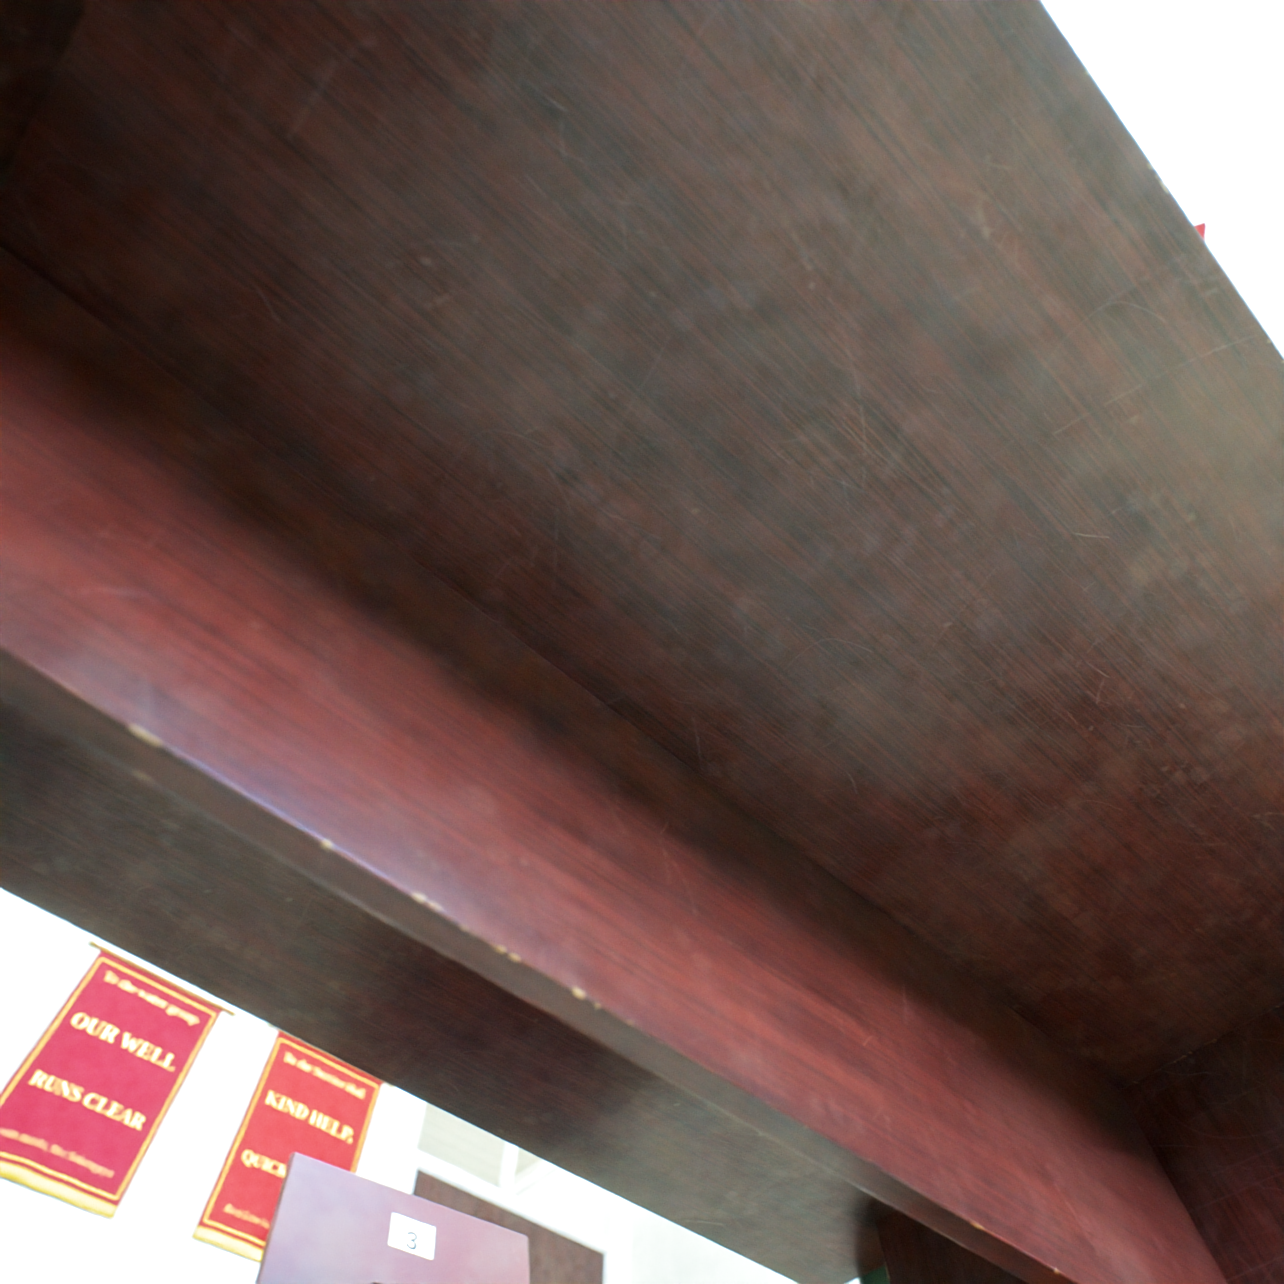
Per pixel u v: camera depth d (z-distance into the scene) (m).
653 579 0.654
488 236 0.536
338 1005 0.885
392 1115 3.388
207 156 0.511
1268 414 0.599
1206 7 2.315
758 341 0.570
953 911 0.833
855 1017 0.637
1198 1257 0.792
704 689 0.703
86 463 0.447
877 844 0.788
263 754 0.396
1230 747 0.742
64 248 0.534
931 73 0.497
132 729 0.355
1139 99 2.416
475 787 0.498
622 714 0.714
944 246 0.543
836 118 0.508
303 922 0.826
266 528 0.528
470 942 0.419
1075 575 0.658
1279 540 0.647
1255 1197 0.822
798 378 0.583
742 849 0.700
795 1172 1.049
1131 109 2.427
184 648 0.407
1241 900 0.833
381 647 0.529
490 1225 1.302
